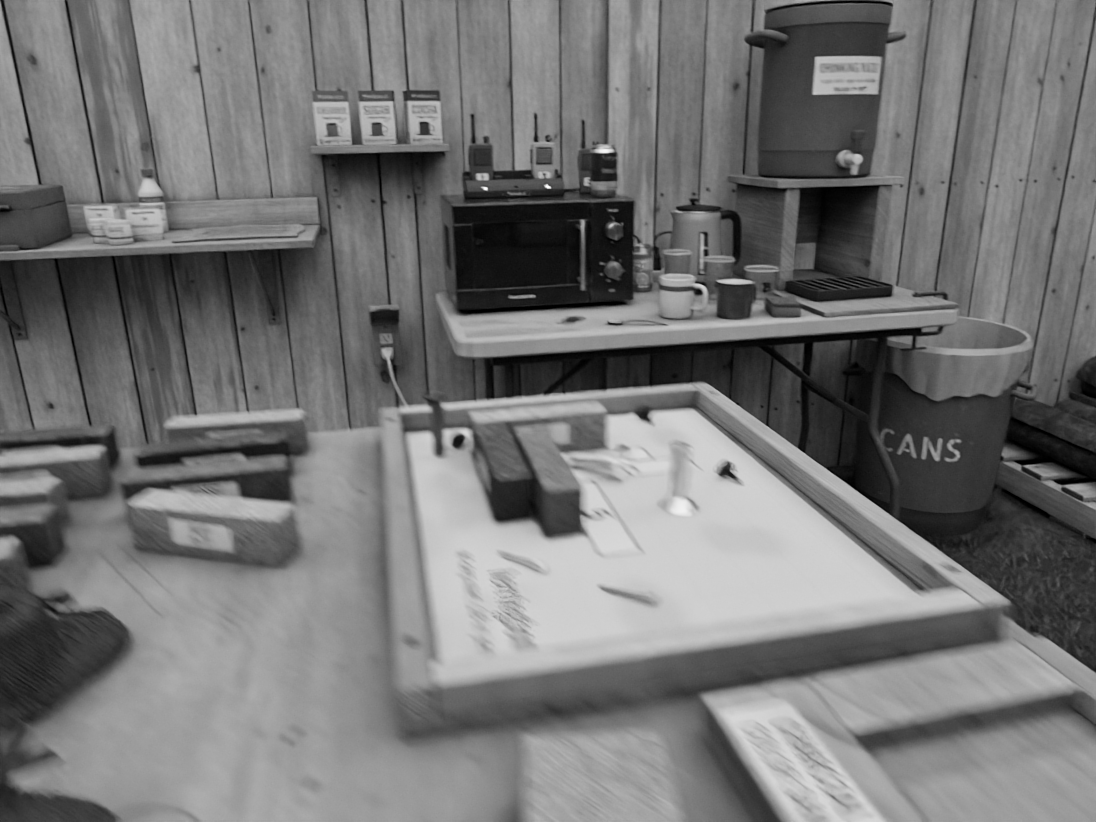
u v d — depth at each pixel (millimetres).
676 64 2263
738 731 393
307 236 1912
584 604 523
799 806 349
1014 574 2183
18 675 430
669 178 2359
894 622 468
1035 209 2641
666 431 822
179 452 720
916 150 2489
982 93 2477
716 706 411
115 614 544
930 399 2254
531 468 645
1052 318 2786
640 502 666
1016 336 2375
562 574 559
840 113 1991
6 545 555
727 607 517
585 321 1861
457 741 425
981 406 2238
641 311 1955
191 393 2266
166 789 397
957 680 428
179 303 2187
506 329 1799
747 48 2289
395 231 2246
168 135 2058
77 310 2141
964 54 2427
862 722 399
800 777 365
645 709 446
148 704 457
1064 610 2017
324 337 2295
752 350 2587
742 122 2352
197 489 668
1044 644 456
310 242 1855
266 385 2304
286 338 2275
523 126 2229
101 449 727
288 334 2274
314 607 548
